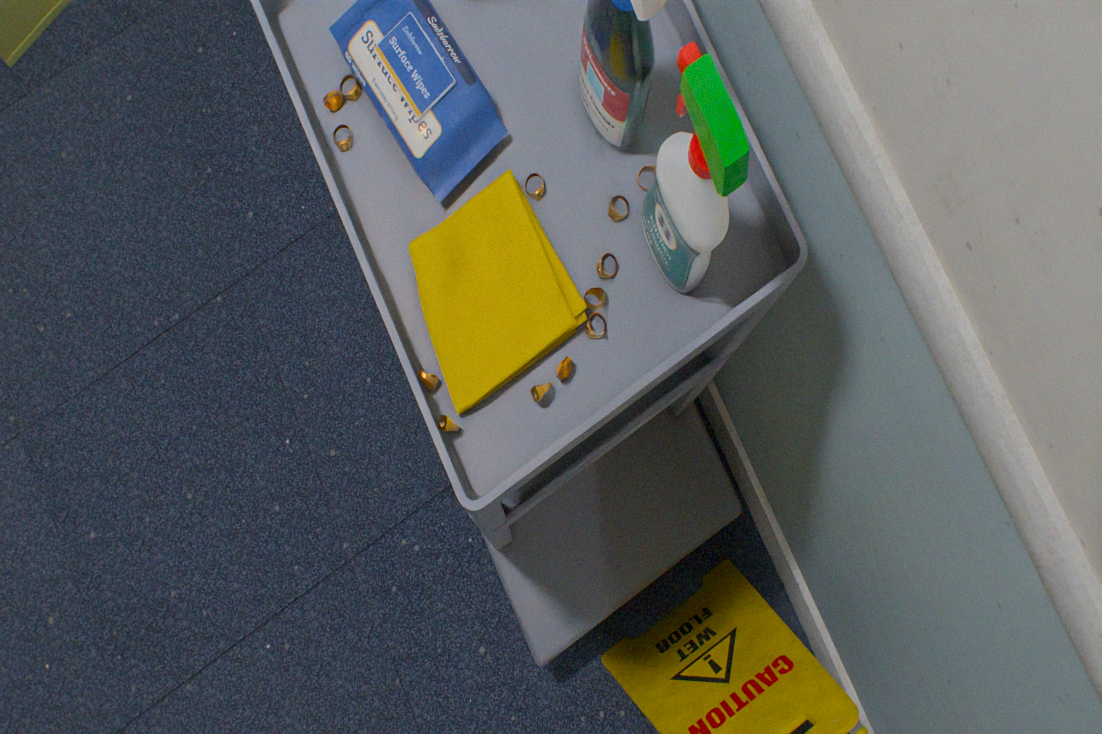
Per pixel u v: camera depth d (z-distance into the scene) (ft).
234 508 5.933
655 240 3.144
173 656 5.811
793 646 4.575
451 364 3.153
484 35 3.379
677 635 5.419
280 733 5.757
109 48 6.327
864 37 2.738
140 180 6.208
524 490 4.253
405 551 5.908
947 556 3.595
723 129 2.410
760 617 5.012
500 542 4.937
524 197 3.249
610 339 3.238
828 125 3.027
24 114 6.260
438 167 3.219
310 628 5.841
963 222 2.638
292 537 5.913
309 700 5.785
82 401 6.013
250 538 5.910
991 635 3.506
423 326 3.238
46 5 6.234
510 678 5.813
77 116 6.262
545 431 3.195
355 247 3.093
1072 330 2.380
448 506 5.947
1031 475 2.757
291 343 6.075
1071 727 3.206
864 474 4.052
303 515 5.931
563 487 5.441
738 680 4.617
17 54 6.275
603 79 2.980
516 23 3.387
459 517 5.939
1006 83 2.249
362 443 5.994
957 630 3.780
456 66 3.218
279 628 5.839
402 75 3.192
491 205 3.221
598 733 5.774
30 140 6.237
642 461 5.465
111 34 6.340
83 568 5.876
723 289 3.265
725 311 3.255
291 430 6.001
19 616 5.834
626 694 5.806
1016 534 3.042
